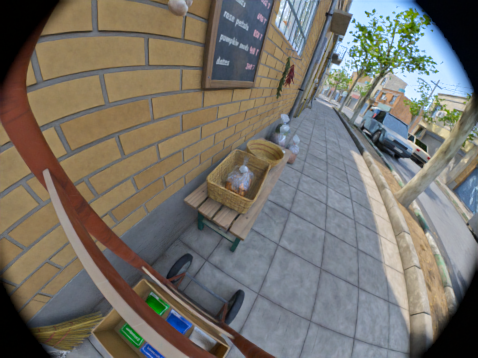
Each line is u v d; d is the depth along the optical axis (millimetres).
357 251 1120
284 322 671
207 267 842
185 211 856
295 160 2106
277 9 532
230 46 446
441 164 1202
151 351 274
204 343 316
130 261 234
